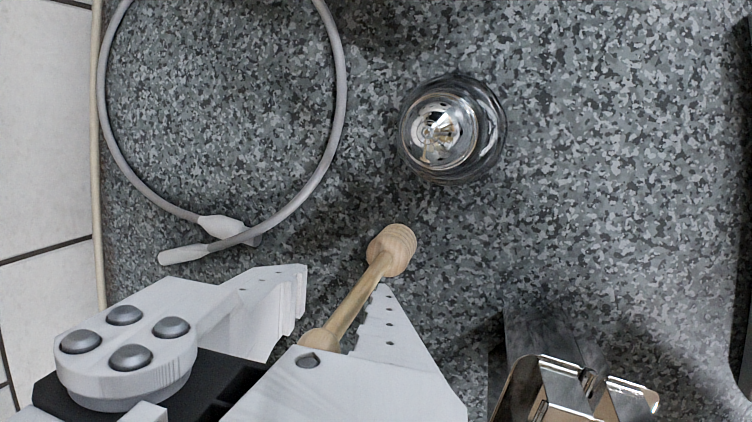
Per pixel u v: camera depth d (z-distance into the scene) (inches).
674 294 6.68
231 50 8.38
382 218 8.03
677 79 6.14
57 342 2.16
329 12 7.50
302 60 7.96
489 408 6.16
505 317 7.21
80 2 8.78
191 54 8.68
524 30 6.72
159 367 2.12
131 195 9.86
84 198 9.84
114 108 9.58
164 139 9.26
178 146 9.17
